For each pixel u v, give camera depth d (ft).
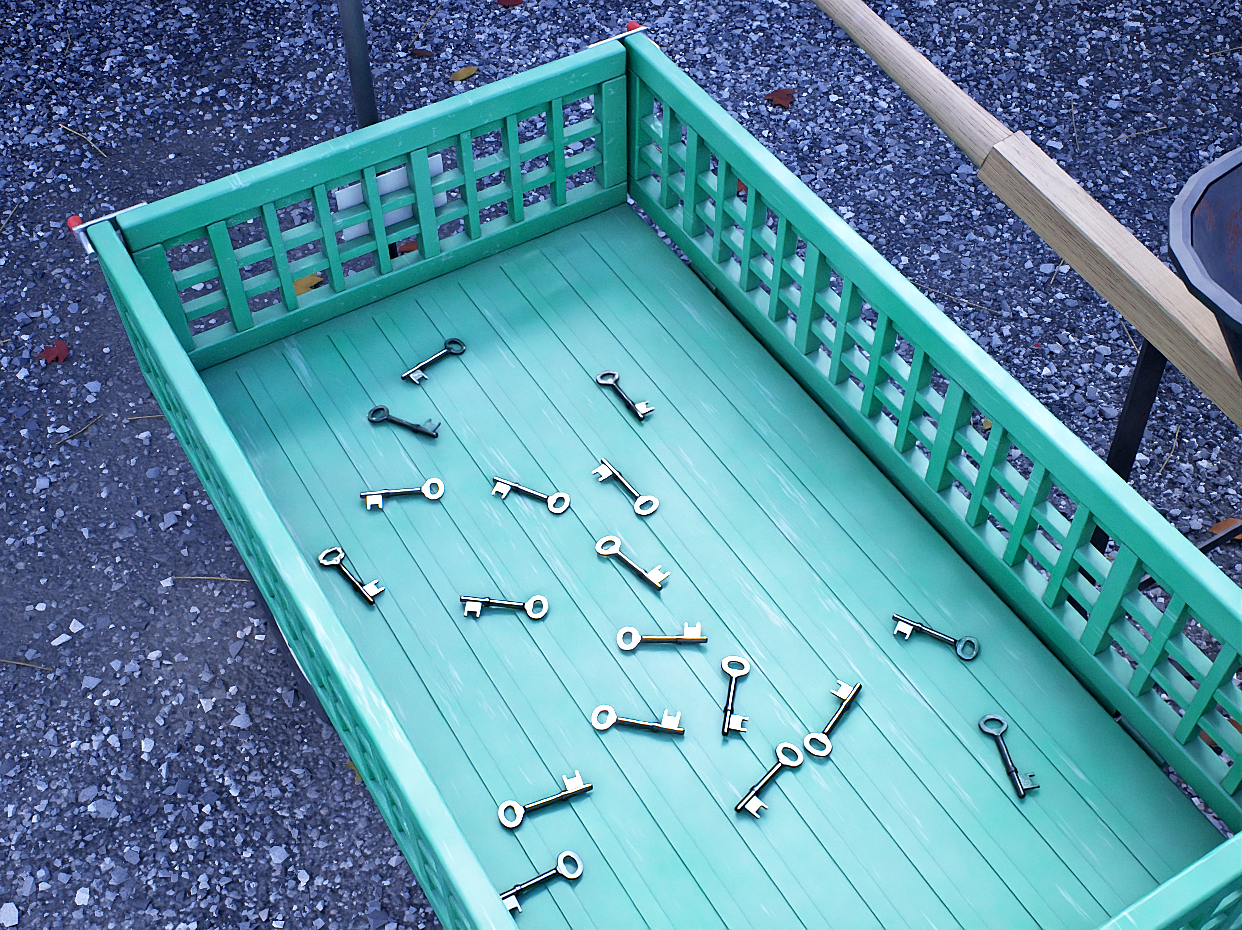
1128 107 7.706
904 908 3.616
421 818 3.067
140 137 7.508
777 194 4.433
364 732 3.264
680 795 3.818
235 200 4.437
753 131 7.562
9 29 8.145
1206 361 4.411
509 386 4.768
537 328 4.941
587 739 3.926
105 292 6.733
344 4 4.404
